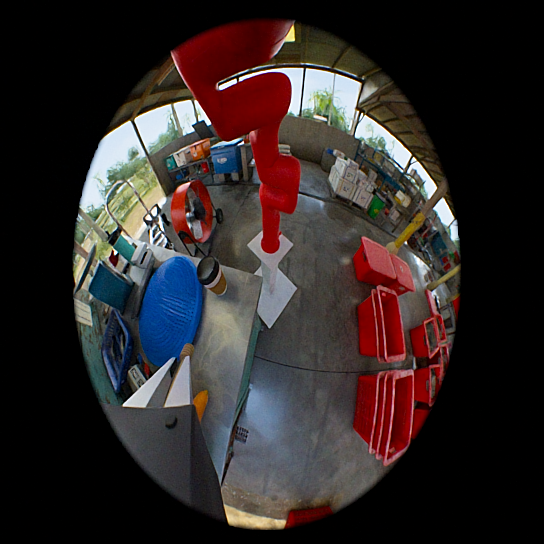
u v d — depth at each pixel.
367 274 1.058
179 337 0.224
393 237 1.705
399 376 0.350
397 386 0.414
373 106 0.971
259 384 0.821
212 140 2.500
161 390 0.056
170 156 1.801
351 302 1.109
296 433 0.613
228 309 0.298
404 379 0.373
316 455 0.485
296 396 0.766
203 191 1.225
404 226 2.077
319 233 1.558
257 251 0.628
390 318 0.731
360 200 1.799
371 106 1.022
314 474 0.386
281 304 1.117
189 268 0.313
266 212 0.442
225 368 0.234
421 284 1.133
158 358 0.193
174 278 0.283
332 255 1.390
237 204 1.862
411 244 1.692
